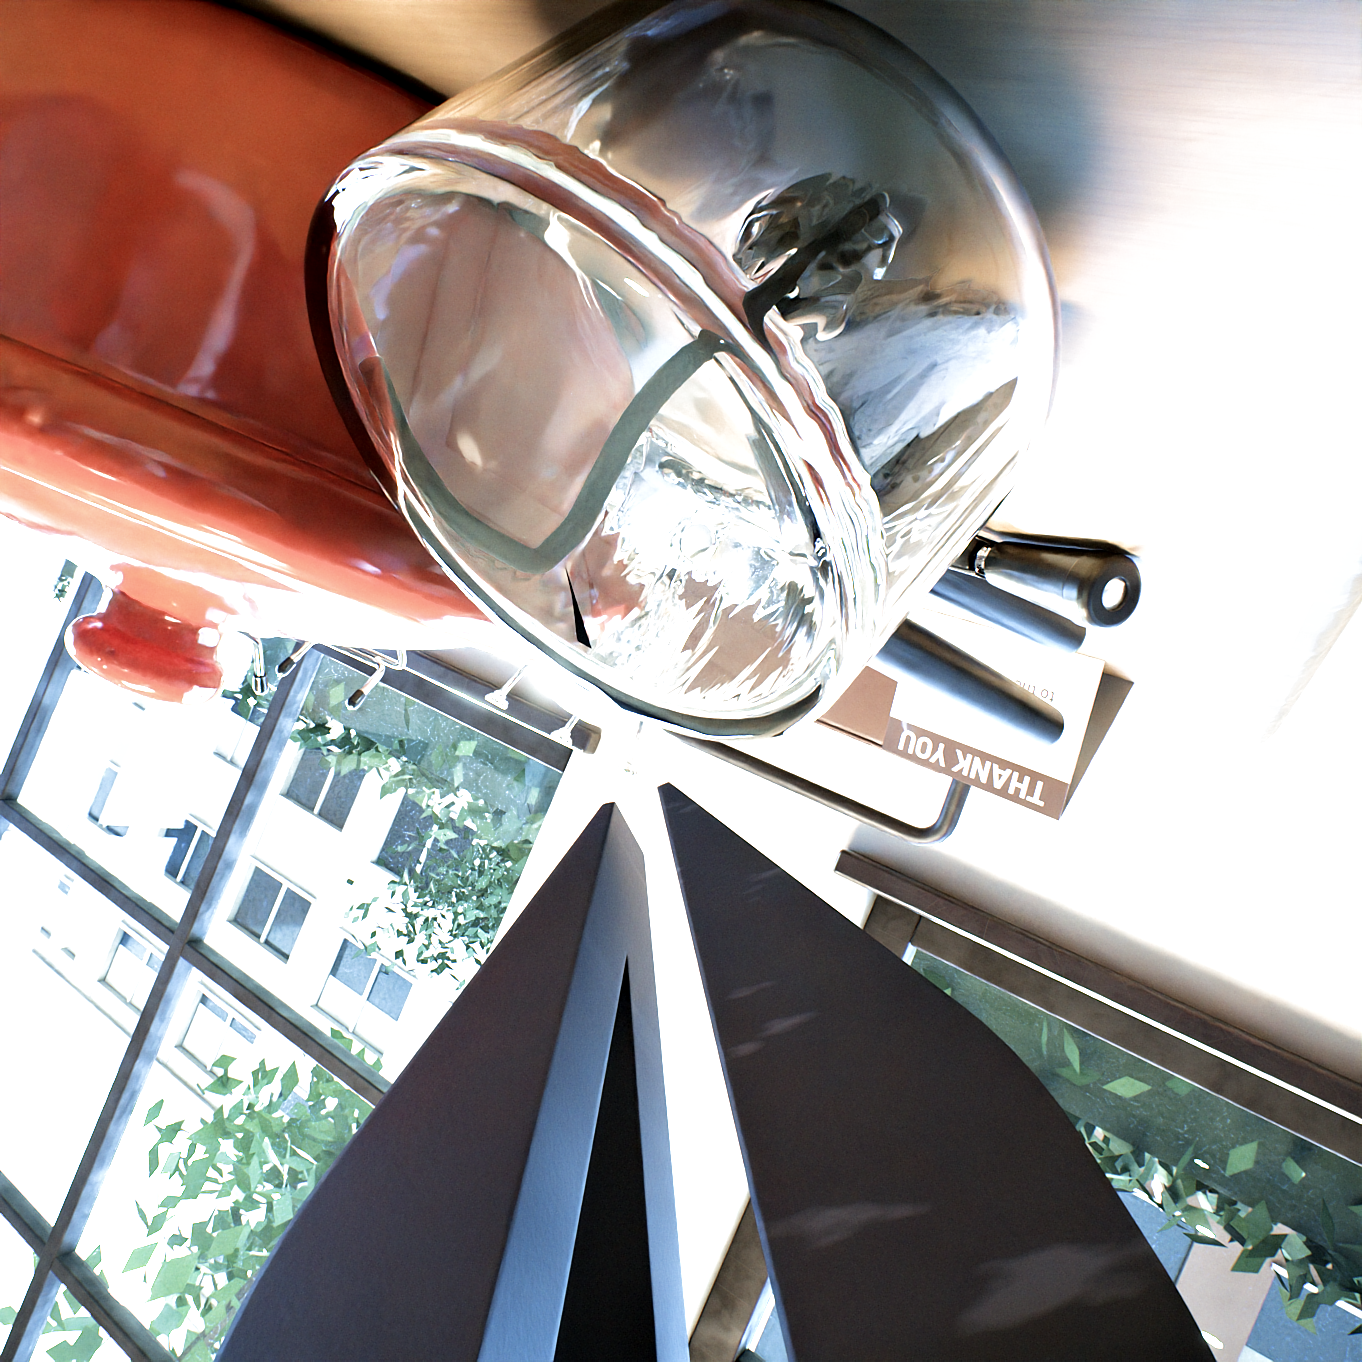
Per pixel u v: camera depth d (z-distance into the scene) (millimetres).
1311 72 114
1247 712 527
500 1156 80
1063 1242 57
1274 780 1089
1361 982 1023
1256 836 1086
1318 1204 1411
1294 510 239
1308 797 1073
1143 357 196
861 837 1268
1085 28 121
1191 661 458
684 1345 98
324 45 204
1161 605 380
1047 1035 1599
